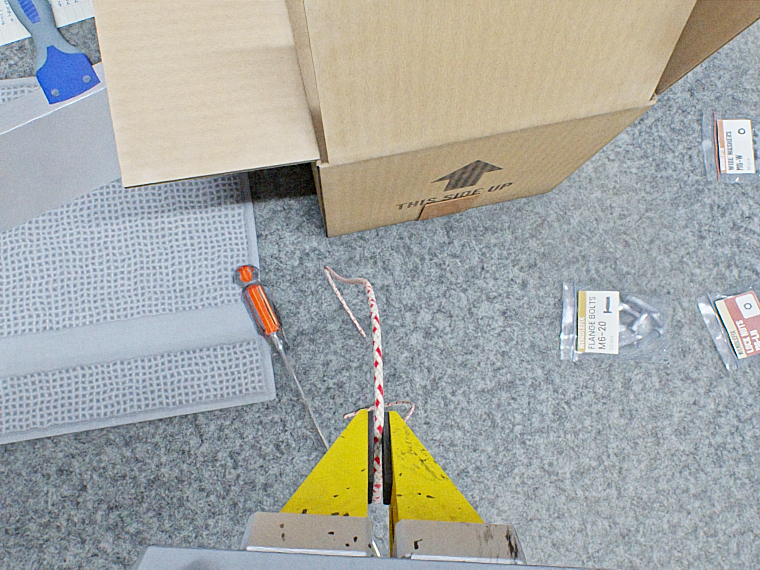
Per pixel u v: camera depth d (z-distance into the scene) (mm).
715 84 519
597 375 467
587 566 441
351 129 284
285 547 101
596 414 461
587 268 481
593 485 452
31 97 463
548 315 472
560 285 477
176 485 431
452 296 470
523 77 282
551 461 453
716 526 453
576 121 321
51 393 433
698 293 484
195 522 428
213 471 435
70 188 459
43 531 420
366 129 287
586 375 466
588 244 485
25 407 430
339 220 419
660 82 313
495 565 91
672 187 499
